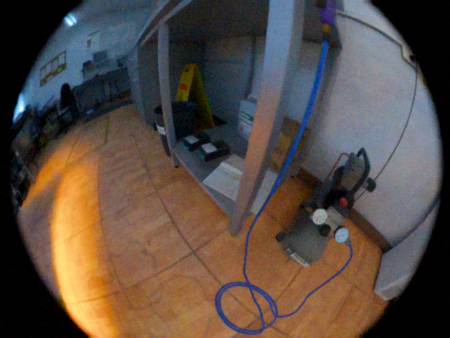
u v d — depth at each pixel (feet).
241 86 2.805
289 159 0.769
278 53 0.427
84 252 1.013
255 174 0.891
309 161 2.459
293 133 1.767
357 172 0.956
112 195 2.019
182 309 0.928
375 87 0.860
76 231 1.197
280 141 1.784
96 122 4.739
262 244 1.723
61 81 3.074
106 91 7.471
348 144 1.669
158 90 3.168
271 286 1.234
